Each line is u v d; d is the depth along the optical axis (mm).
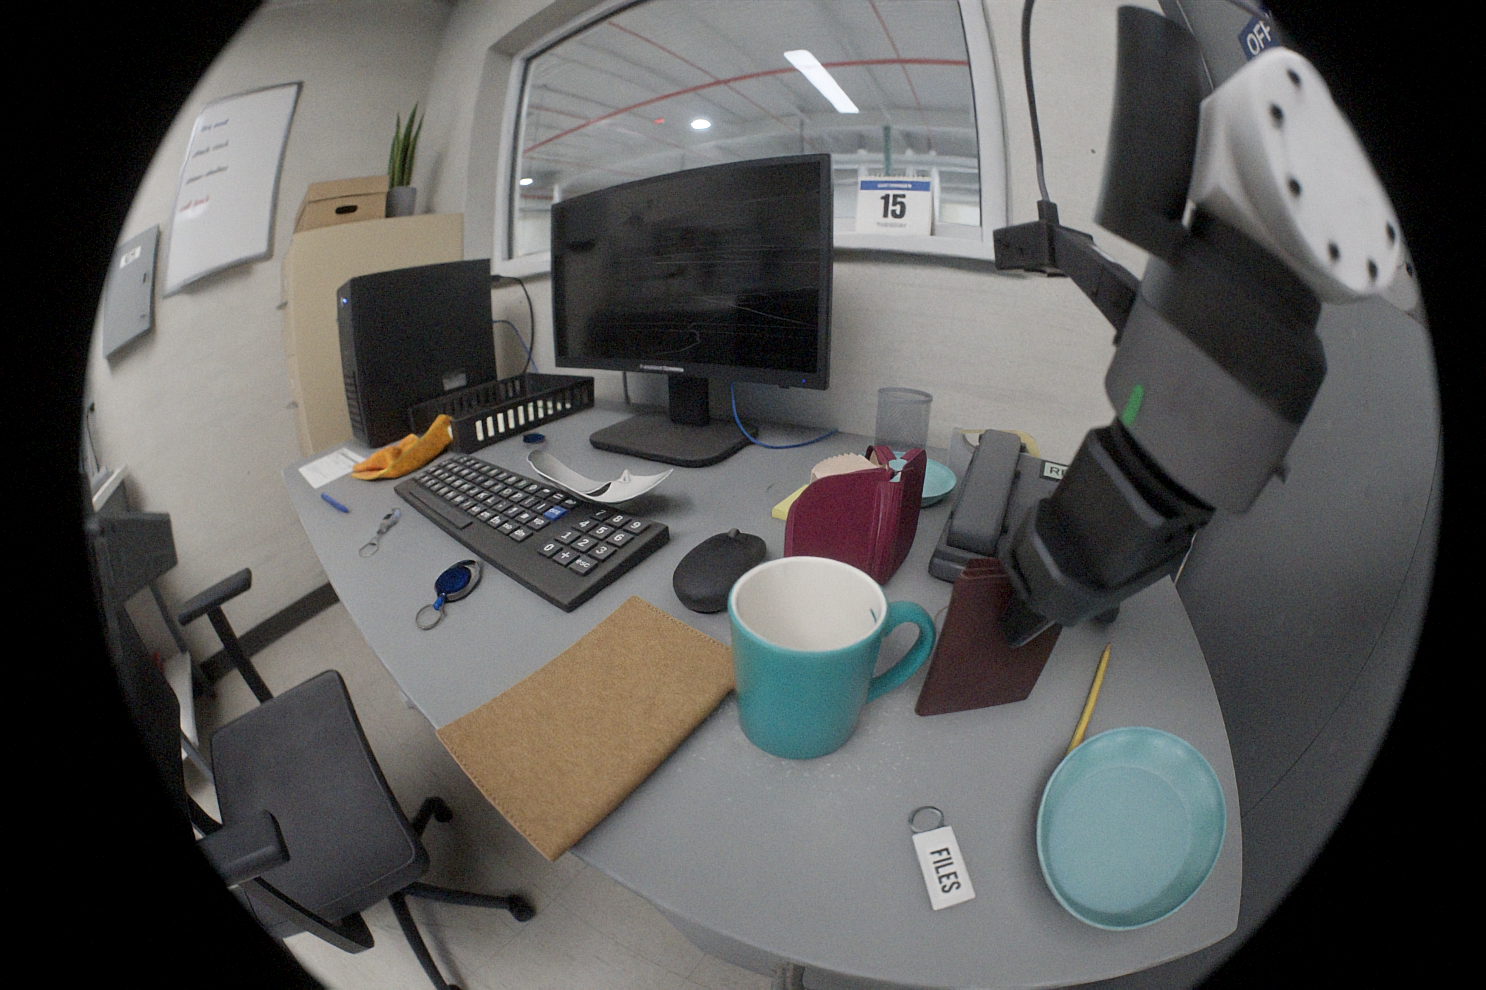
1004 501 379
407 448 606
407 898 360
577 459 662
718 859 164
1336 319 146
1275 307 56
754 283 574
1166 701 208
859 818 186
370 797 301
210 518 632
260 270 697
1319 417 208
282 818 166
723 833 180
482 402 922
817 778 214
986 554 364
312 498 489
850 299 741
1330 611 140
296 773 257
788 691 200
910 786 203
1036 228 168
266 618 857
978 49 538
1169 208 83
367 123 858
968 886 131
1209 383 85
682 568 361
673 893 142
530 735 203
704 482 591
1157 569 146
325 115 652
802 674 193
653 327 663
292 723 328
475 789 722
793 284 552
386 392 709
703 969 414
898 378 752
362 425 682
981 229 701
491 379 964
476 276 852
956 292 659
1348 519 137
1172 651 253
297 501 473
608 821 179
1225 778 118
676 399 758
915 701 264
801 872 157
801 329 569
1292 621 212
